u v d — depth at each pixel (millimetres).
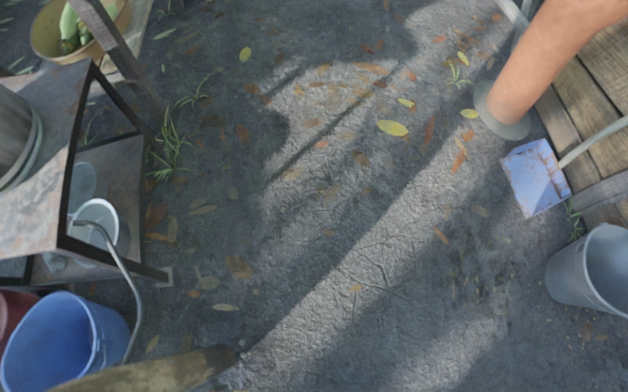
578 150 824
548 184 985
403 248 920
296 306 863
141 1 983
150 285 882
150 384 360
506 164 1018
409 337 820
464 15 1341
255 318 850
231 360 760
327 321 846
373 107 1110
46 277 740
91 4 592
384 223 951
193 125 1097
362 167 1022
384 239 932
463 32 1285
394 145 1051
